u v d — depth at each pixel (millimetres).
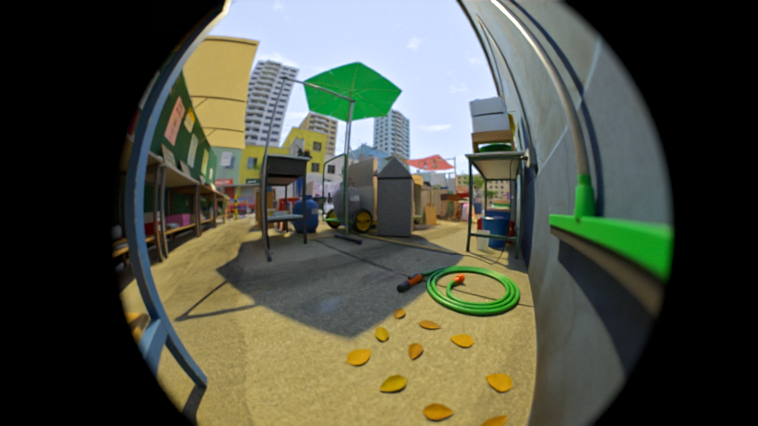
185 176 601
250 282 491
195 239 950
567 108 93
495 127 851
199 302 232
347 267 801
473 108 923
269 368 171
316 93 1884
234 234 1467
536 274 428
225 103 1039
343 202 1676
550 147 293
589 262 106
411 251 1132
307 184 6259
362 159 2120
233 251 833
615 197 51
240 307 321
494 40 430
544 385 83
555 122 204
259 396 97
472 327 345
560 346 108
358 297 522
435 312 435
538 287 362
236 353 161
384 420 121
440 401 152
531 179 707
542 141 366
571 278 156
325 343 291
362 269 785
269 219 998
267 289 476
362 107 2581
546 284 292
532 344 218
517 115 836
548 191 359
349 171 2267
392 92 2071
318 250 1087
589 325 62
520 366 174
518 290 458
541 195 460
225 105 1078
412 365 246
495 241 1168
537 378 117
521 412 72
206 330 160
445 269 741
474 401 135
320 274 688
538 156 469
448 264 854
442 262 891
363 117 2884
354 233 1826
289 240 1357
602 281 65
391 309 458
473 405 128
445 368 228
